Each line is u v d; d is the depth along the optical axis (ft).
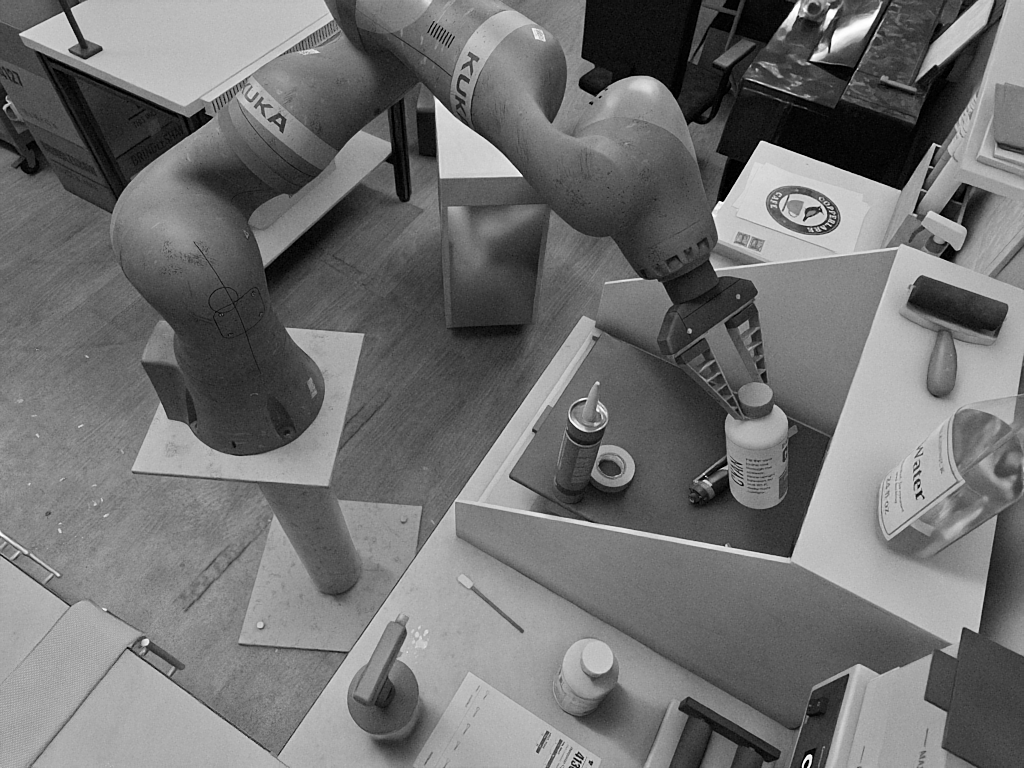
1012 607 2.214
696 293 2.430
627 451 3.556
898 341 2.686
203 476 3.710
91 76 5.989
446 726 3.083
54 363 7.656
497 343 8.132
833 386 3.778
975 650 1.604
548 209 6.463
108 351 7.787
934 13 6.962
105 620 3.284
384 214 9.325
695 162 2.327
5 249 8.610
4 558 3.425
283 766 2.963
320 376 4.055
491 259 6.935
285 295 8.401
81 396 7.426
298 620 6.143
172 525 6.638
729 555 2.309
